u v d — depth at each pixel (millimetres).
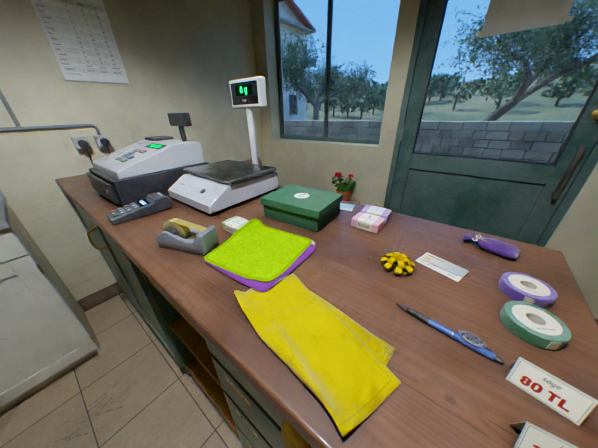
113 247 946
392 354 299
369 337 322
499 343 311
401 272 432
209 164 950
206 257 502
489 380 269
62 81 1144
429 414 241
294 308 372
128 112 1389
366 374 275
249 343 320
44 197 1207
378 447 218
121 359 1201
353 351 301
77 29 1129
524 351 300
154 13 1356
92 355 1220
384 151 1596
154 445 885
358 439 224
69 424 953
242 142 2124
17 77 1034
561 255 488
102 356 1219
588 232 1126
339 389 262
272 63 1968
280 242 551
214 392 963
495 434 225
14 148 1083
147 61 1393
